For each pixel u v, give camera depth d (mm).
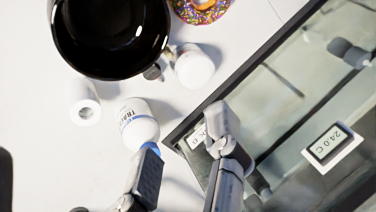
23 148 576
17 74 513
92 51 517
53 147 595
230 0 545
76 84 527
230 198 127
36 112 553
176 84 620
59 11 419
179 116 659
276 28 637
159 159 197
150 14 519
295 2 623
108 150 639
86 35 512
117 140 635
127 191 168
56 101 556
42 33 497
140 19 528
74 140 603
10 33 482
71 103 495
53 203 655
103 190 683
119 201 164
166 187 741
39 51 508
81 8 491
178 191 760
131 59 525
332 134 460
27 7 473
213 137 155
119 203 164
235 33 611
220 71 640
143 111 564
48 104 553
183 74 545
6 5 463
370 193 404
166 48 534
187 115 664
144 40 535
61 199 657
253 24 615
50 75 531
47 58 517
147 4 515
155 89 610
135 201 164
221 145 144
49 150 595
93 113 510
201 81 561
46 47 508
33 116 554
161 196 749
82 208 681
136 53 533
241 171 142
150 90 607
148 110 577
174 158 708
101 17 508
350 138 445
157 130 550
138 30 535
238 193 133
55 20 414
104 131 616
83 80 540
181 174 738
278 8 617
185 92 636
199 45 597
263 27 626
